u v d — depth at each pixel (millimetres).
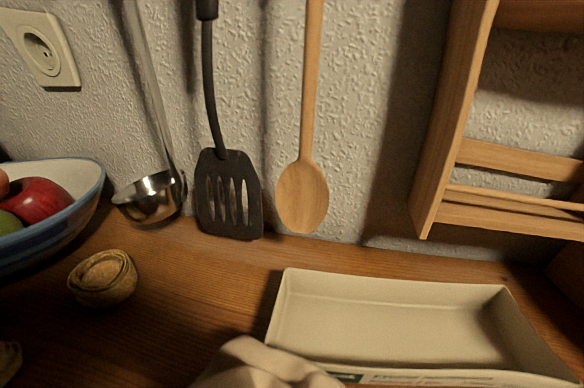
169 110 262
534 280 239
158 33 219
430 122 209
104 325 170
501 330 182
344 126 237
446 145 170
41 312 172
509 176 224
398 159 242
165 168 303
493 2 114
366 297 217
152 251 259
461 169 233
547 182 216
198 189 242
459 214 192
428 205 194
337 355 172
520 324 165
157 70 240
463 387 145
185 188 245
